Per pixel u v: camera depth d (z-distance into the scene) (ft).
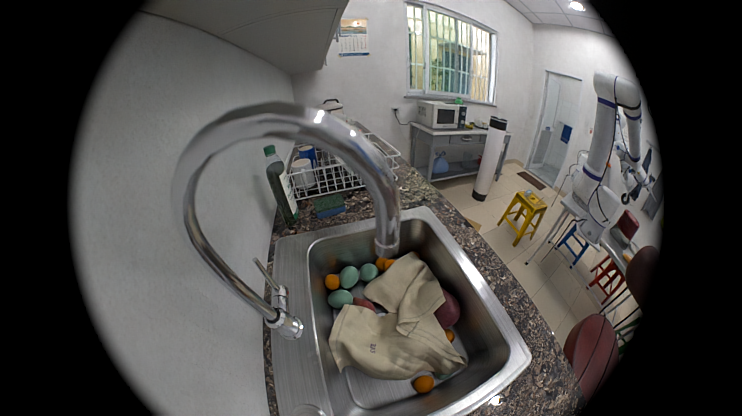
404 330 1.101
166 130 0.390
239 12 0.437
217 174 0.841
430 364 0.925
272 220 1.756
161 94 0.307
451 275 1.323
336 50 4.079
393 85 5.187
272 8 0.542
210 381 0.269
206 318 0.460
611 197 0.880
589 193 1.399
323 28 1.110
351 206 1.907
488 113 6.648
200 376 0.242
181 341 0.264
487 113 6.637
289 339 0.825
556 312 2.220
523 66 5.208
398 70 4.888
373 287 1.511
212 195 0.768
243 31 0.694
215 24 0.426
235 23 0.535
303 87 4.533
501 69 5.288
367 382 0.952
